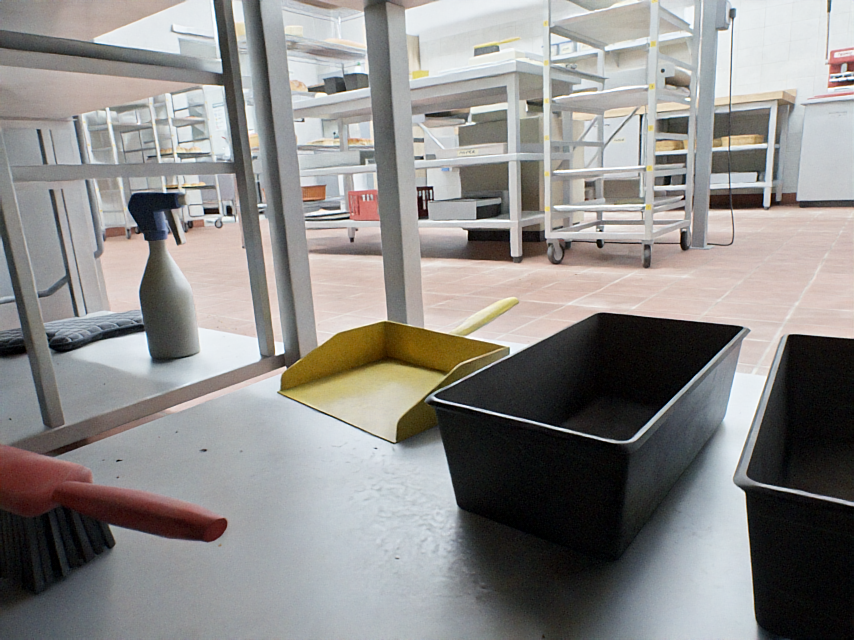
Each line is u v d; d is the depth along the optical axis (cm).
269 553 40.3
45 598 37.1
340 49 417.5
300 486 49.0
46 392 67.6
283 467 52.5
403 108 87.0
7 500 36.9
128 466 54.5
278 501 46.9
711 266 242.2
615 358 63.3
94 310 135.9
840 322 151.6
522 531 40.8
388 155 87.6
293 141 86.8
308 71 806.8
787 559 28.9
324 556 39.6
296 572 38.2
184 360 93.0
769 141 464.1
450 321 177.0
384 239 91.8
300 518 44.3
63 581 38.7
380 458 53.1
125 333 113.5
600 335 63.8
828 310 163.9
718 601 33.5
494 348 67.1
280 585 37.0
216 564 39.5
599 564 37.2
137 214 90.4
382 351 81.5
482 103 337.1
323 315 195.2
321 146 426.3
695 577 35.5
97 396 78.7
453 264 289.7
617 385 63.5
